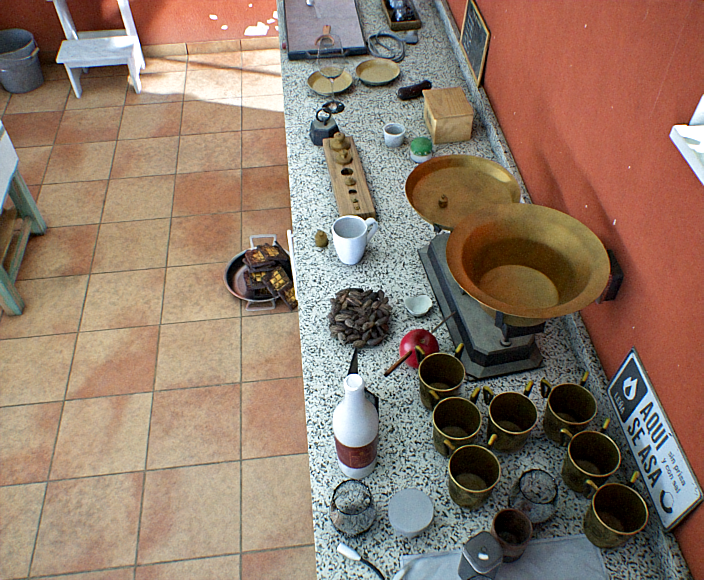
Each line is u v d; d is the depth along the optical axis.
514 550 1.117
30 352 2.646
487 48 1.981
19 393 2.521
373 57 2.306
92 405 2.483
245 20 4.004
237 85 3.888
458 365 1.342
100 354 2.636
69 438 2.394
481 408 1.390
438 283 1.588
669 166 1.060
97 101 3.797
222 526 2.177
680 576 1.110
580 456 1.288
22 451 2.362
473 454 1.231
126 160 3.441
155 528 2.175
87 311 2.781
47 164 3.429
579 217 1.434
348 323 1.464
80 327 2.728
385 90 2.172
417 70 2.248
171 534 2.161
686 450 1.091
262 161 3.422
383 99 2.138
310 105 2.121
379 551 1.199
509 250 1.330
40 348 2.658
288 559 2.105
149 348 2.652
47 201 3.238
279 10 2.536
